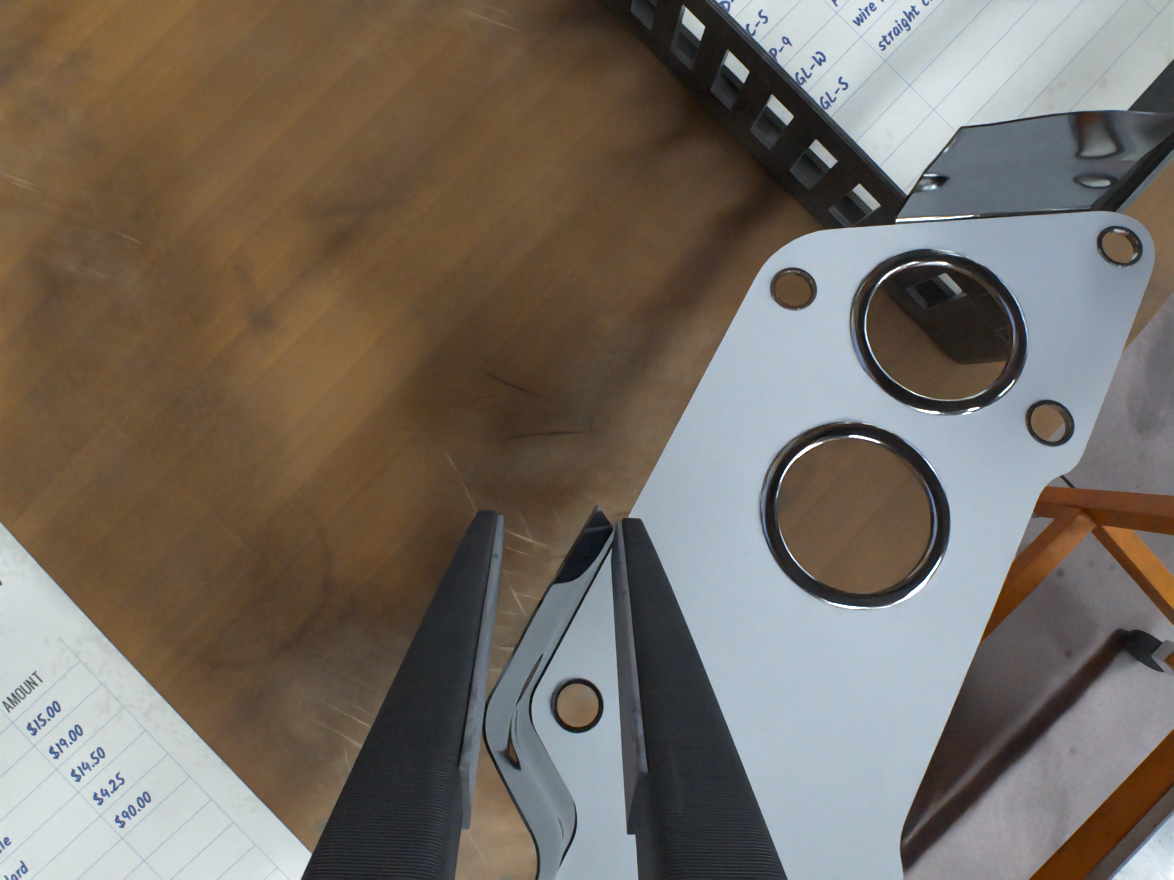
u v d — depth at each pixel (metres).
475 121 0.309
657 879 0.078
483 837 0.309
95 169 0.300
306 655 0.305
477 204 0.309
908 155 0.309
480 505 0.309
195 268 0.302
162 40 0.302
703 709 0.096
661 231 0.314
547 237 0.311
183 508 0.302
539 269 0.311
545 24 0.311
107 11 0.300
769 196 0.316
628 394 0.313
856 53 0.308
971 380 0.321
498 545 0.125
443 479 0.308
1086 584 1.106
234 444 0.303
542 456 0.311
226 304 0.303
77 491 0.300
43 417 0.299
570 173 0.311
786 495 0.317
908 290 0.301
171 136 0.302
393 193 0.307
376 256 0.307
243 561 0.304
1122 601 1.110
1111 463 1.109
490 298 0.309
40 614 0.298
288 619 0.305
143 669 0.301
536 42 0.311
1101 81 0.314
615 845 0.140
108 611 0.300
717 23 0.255
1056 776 1.104
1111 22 0.314
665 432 0.314
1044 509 0.976
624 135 0.313
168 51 0.302
